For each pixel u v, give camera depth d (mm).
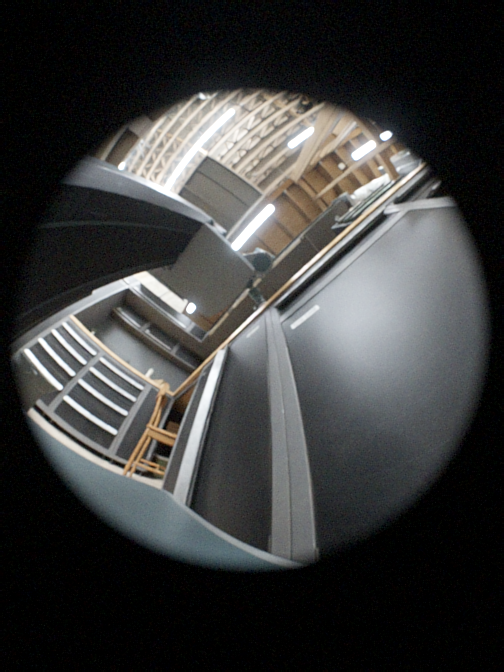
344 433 115
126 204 104
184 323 2148
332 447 113
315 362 226
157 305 1912
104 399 732
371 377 130
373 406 108
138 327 1735
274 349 360
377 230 251
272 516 82
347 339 196
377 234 244
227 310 1890
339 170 1041
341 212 976
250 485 140
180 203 216
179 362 2044
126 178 77
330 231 1125
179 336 2141
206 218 370
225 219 1579
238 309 1788
